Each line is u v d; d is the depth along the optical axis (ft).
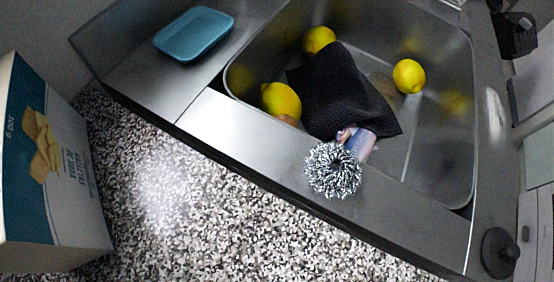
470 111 1.057
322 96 1.605
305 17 1.654
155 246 0.629
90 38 0.747
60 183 0.487
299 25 1.611
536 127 4.019
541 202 3.201
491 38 1.396
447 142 1.144
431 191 1.079
